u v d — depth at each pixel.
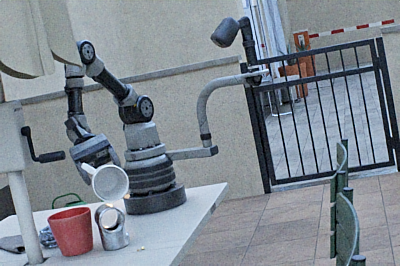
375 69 5.077
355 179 5.217
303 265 3.584
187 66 5.316
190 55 9.386
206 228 4.715
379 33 17.084
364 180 5.125
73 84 1.809
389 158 5.157
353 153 6.208
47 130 5.621
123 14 9.450
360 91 10.961
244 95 5.285
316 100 10.952
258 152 5.330
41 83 6.613
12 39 1.485
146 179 1.982
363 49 17.218
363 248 3.640
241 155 5.360
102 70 1.891
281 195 5.212
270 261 3.760
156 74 5.369
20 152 1.627
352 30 17.196
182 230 1.724
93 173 1.627
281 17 15.245
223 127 5.352
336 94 11.226
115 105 5.483
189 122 5.395
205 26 9.289
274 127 8.899
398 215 4.080
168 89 5.385
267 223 4.529
